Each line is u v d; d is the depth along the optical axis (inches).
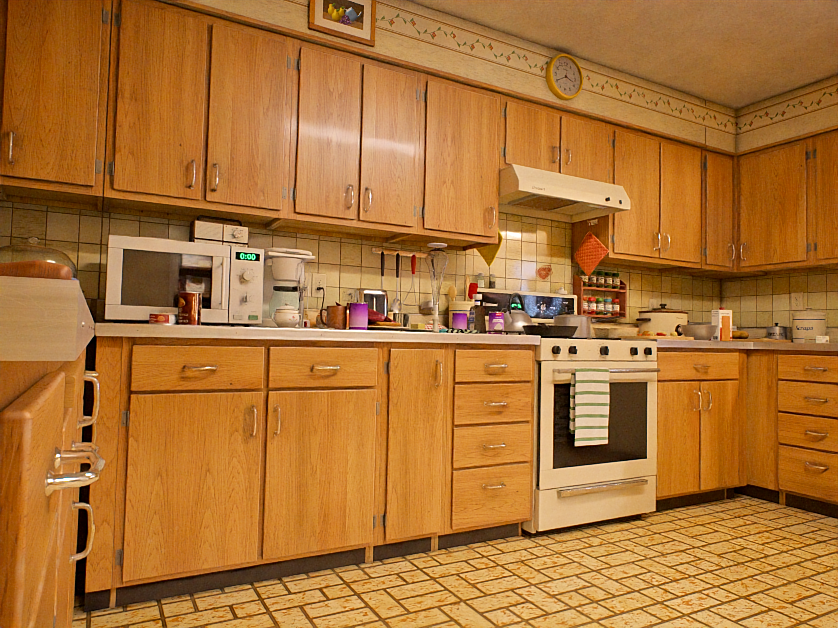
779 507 128.20
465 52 111.88
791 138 138.99
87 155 81.53
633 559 95.33
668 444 119.84
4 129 77.03
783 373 127.78
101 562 71.51
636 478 113.99
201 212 96.52
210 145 89.43
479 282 125.52
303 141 96.49
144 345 73.97
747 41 117.80
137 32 84.96
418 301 120.09
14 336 10.92
